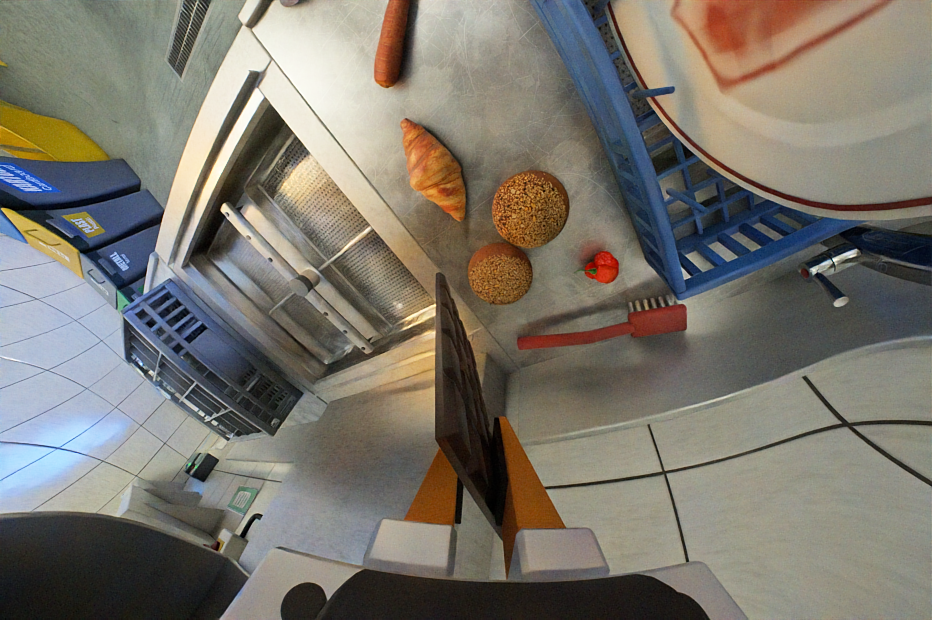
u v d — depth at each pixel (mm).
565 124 273
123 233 1280
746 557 165
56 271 1153
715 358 307
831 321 231
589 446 344
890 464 157
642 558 215
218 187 401
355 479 428
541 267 379
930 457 153
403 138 288
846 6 88
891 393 177
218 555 385
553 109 266
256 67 279
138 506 531
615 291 380
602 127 240
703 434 269
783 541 159
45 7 927
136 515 479
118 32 922
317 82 283
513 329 457
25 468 929
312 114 308
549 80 251
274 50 264
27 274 1083
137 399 1302
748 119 155
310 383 713
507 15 224
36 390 994
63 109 1204
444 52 251
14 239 1096
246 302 636
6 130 1182
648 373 352
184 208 408
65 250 1051
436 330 103
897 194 94
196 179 369
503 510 71
